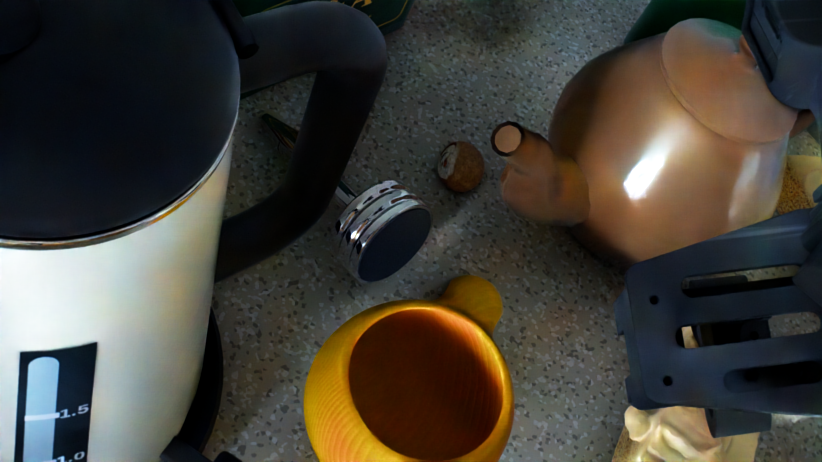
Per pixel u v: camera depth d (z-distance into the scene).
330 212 0.581
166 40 0.319
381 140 0.619
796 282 0.286
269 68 0.357
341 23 0.369
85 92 0.298
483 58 0.683
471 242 0.602
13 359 0.320
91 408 0.359
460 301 0.504
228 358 0.516
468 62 0.676
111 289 0.311
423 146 0.628
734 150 0.547
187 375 0.411
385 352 0.520
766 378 0.338
